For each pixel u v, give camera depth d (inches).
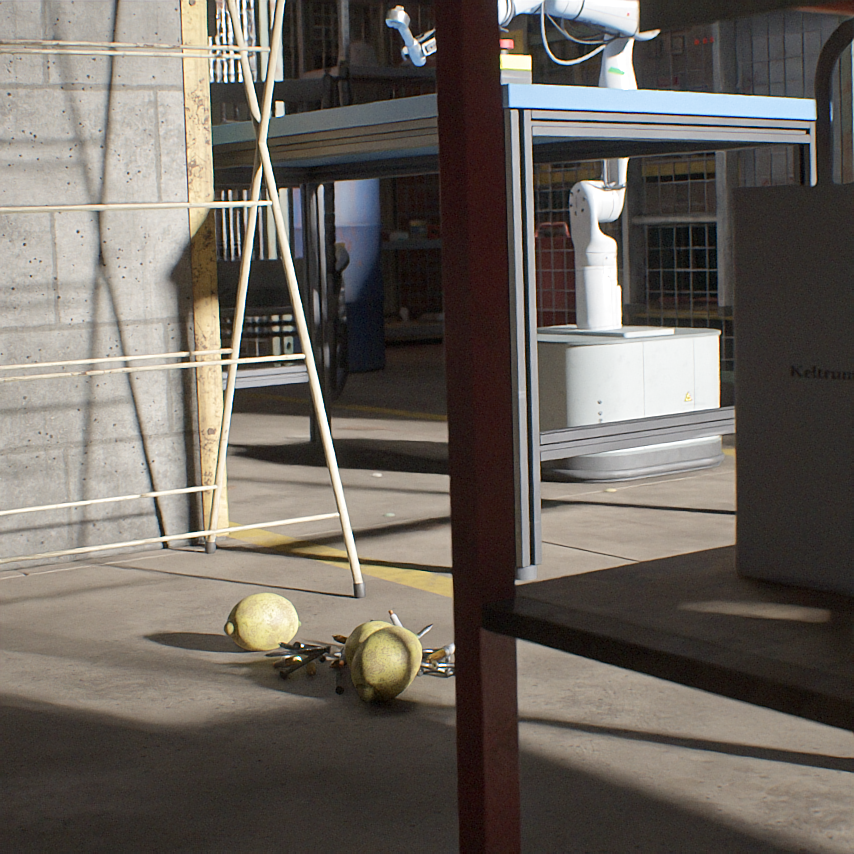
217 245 274.57
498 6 45.89
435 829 57.64
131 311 110.96
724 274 167.68
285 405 212.89
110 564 108.83
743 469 48.99
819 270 45.99
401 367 269.99
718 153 166.39
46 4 105.63
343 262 216.75
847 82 155.07
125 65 109.15
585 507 125.42
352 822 58.63
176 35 111.05
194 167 112.52
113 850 56.38
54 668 81.80
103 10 107.91
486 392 46.76
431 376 250.27
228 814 59.84
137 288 111.06
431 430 179.55
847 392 45.64
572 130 98.96
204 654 83.90
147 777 64.33
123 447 111.45
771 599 46.16
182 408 113.72
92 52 95.93
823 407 46.38
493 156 46.22
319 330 163.30
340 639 81.68
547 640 44.75
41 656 84.32
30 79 105.49
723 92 165.64
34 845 56.97
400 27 117.67
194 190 112.67
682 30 351.20
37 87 105.81
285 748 67.68
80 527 110.14
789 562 47.93
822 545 46.89
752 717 69.50
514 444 98.62
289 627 83.61
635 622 44.10
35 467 107.98
